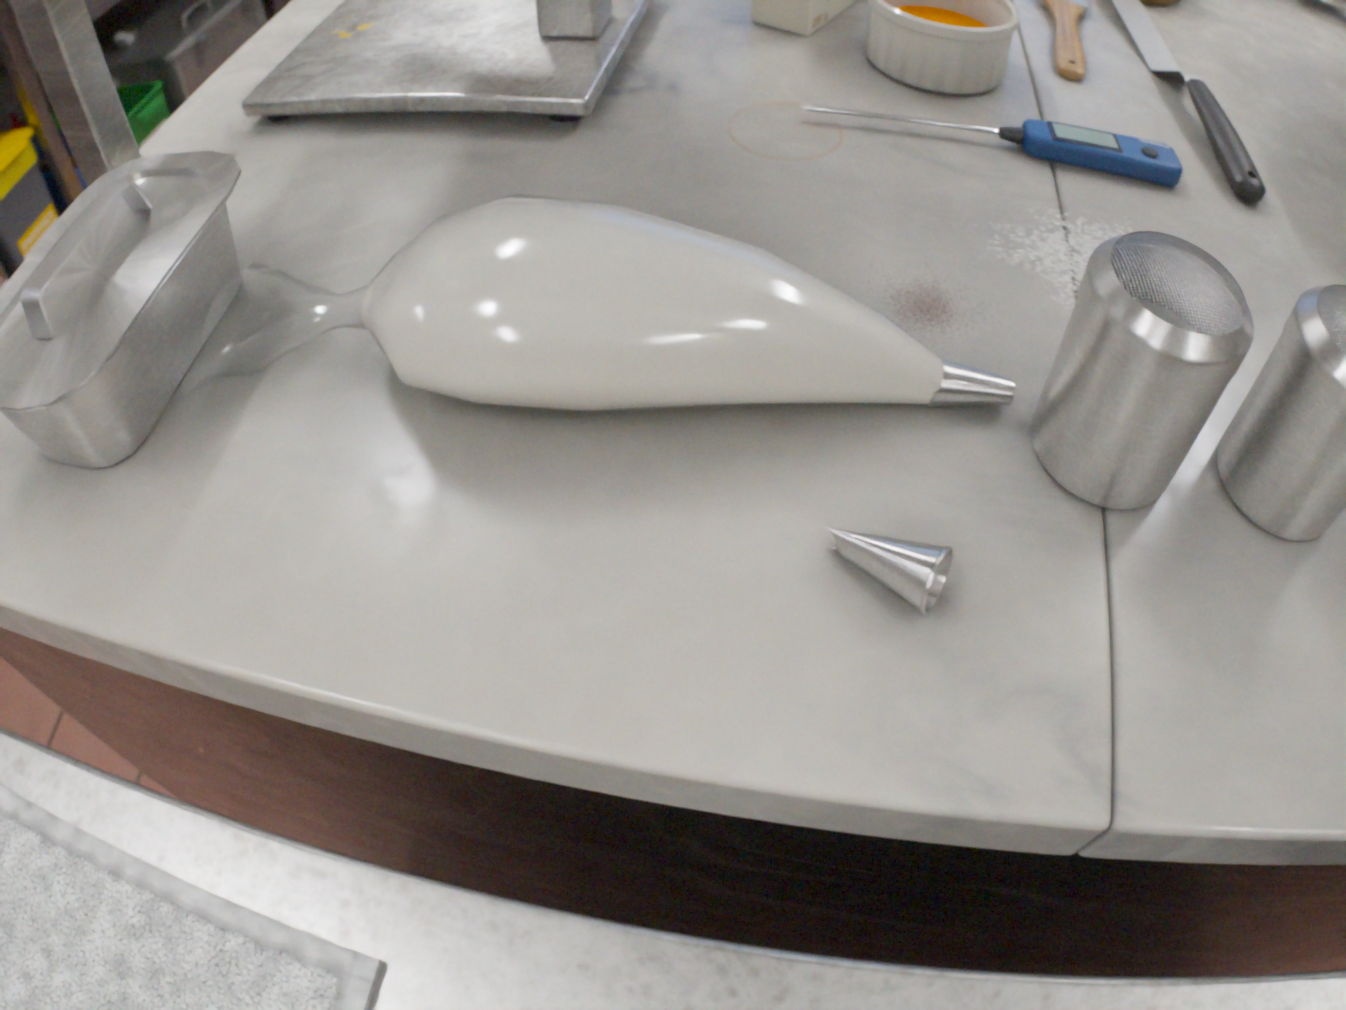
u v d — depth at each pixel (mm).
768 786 301
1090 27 625
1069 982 255
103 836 284
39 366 335
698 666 325
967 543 351
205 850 284
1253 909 400
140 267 368
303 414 395
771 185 481
